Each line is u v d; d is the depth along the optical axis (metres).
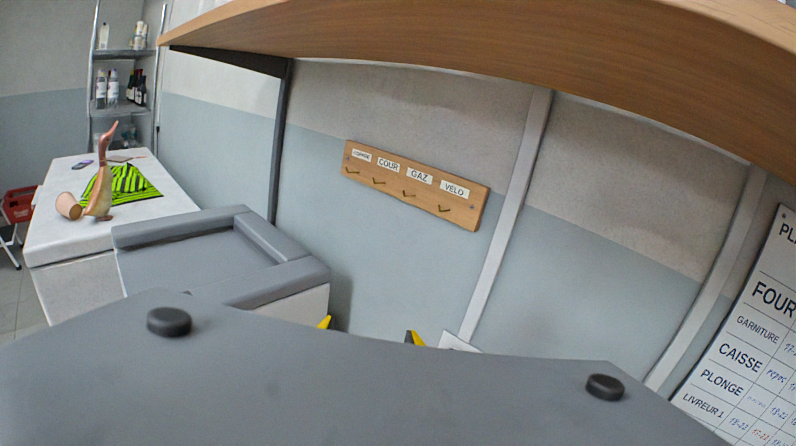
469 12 0.166
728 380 0.251
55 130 2.059
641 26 0.098
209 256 0.588
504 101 0.425
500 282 0.482
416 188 0.530
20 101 1.631
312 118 0.697
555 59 0.215
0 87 1.390
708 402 0.270
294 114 0.738
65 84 1.970
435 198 0.511
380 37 0.306
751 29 0.051
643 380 0.348
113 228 0.522
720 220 0.264
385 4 0.184
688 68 0.112
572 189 0.389
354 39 0.341
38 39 1.532
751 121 0.120
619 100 0.271
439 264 0.550
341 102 0.630
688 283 0.300
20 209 1.789
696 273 0.292
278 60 0.682
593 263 0.385
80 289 0.695
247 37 0.396
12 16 1.185
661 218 0.317
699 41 0.080
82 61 2.017
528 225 0.439
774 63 0.055
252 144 0.895
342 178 0.666
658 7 0.076
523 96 0.406
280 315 0.523
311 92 0.685
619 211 0.352
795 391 0.171
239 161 0.968
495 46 0.235
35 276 0.565
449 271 0.539
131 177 1.067
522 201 0.430
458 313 0.541
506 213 0.443
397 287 0.621
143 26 1.636
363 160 0.595
